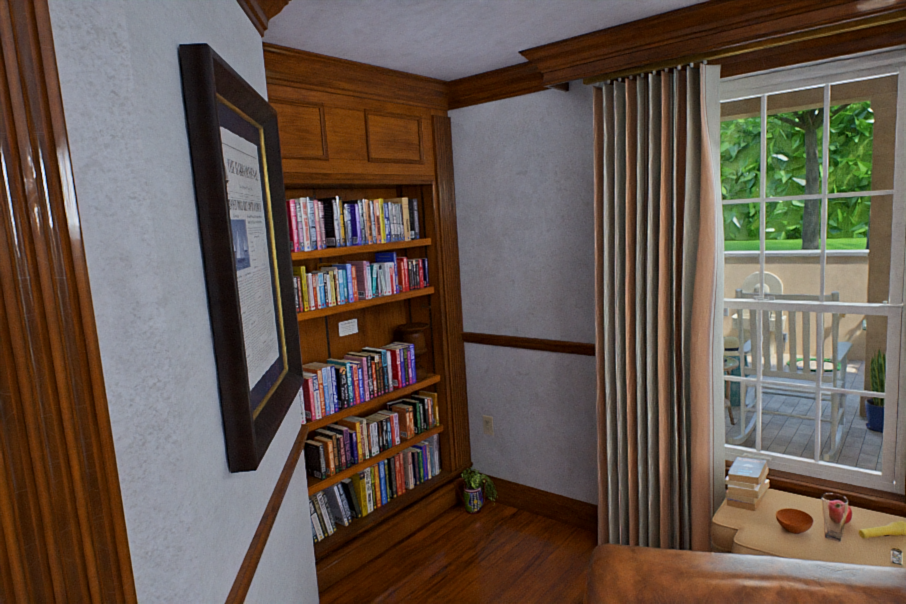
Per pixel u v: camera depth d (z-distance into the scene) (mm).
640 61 2423
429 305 3411
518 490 3415
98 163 833
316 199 2925
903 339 2246
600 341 2815
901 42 2056
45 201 475
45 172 474
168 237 953
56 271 483
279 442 1667
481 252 3347
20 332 459
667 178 2530
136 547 895
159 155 942
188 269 1035
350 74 2711
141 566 901
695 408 2546
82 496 498
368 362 3025
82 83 813
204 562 1003
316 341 3041
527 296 3197
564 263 3027
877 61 2172
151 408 903
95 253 835
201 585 981
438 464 3490
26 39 461
